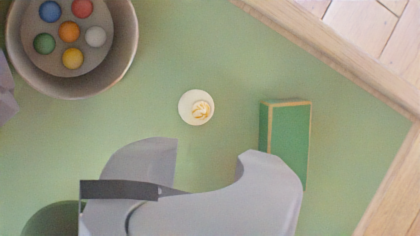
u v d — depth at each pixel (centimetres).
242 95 41.7
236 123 42.0
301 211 45.6
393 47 113.5
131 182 18.3
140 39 38.3
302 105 41.2
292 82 42.8
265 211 17.5
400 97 44.4
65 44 36.4
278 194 18.8
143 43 38.5
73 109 37.8
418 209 125.1
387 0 110.7
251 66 41.4
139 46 38.4
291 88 42.9
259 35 41.1
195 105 38.7
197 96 39.1
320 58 43.3
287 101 41.3
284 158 41.6
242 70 41.3
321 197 46.0
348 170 46.3
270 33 41.4
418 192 124.0
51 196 38.5
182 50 39.5
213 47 40.2
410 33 114.2
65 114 37.7
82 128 38.3
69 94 34.2
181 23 39.0
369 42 111.3
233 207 17.6
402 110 47.0
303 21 40.0
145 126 39.7
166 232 15.8
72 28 34.8
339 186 46.3
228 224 16.5
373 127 46.3
